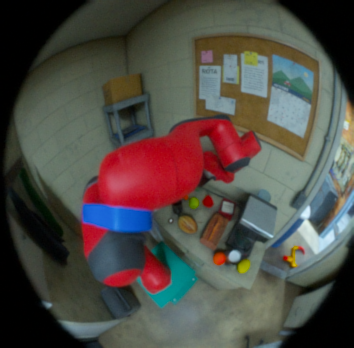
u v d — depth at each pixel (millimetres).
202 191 986
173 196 171
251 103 476
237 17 204
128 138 1040
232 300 822
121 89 778
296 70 190
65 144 737
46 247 264
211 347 341
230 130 316
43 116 382
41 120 374
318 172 307
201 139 859
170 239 878
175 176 160
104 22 260
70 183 899
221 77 505
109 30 418
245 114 533
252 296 780
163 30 484
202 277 1011
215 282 792
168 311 796
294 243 1085
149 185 140
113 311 459
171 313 777
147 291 501
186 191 186
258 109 464
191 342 441
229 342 345
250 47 293
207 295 937
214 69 499
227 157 319
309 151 329
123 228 123
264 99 412
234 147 306
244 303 743
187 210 858
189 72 620
